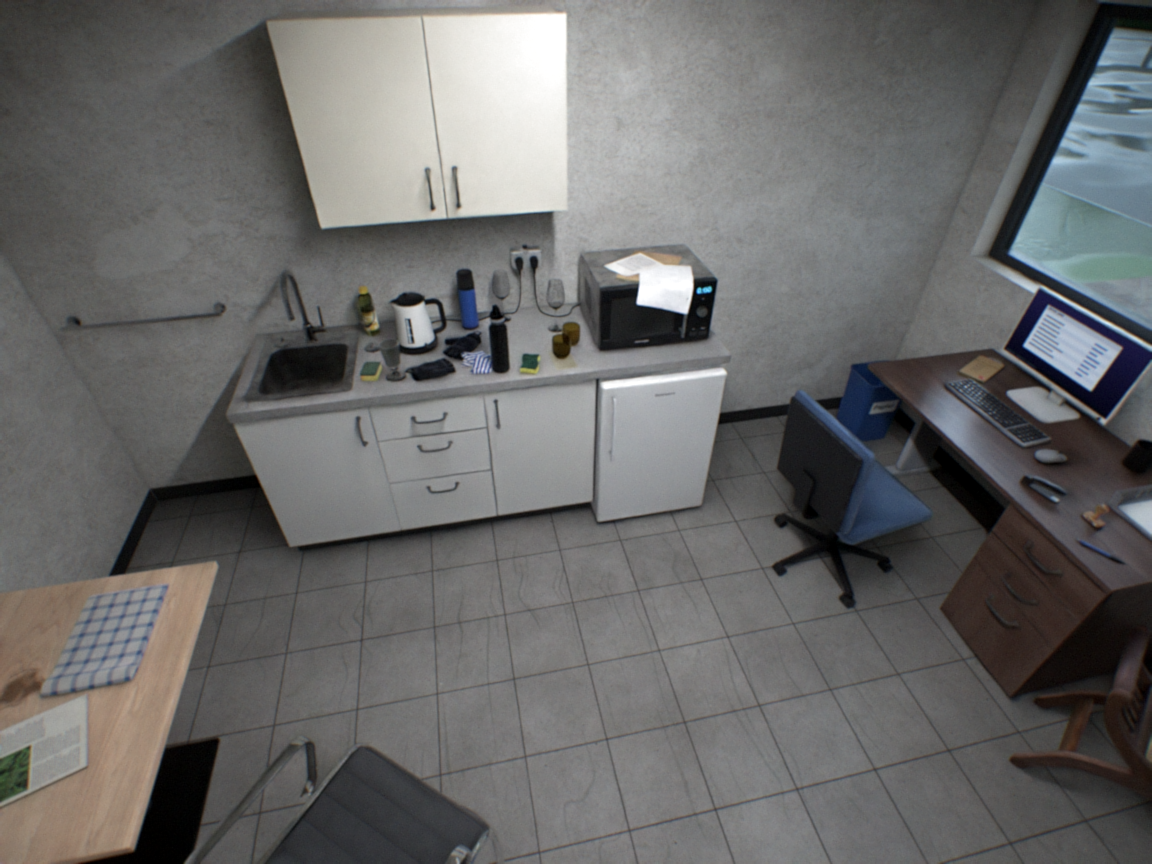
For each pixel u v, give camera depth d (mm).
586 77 2291
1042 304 2450
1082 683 2331
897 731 2193
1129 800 2006
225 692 2306
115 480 2766
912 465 3214
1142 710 1862
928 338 3290
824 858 1885
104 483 2681
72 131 2059
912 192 2890
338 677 2356
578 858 1887
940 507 3070
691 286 2395
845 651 2444
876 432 3443
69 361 2549
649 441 2665
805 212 2840
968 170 2877
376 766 1645
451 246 2592
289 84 1836
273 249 2446
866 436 3448
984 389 2578
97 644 1643
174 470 3008
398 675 2364
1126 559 1892
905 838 1926
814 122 2579
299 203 2358
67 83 1974
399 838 1507
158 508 3061
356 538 2872
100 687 1553
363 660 2413
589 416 2595
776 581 2714
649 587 2689
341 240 2480
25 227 2209
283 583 2703
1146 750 1780
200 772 2052
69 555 2392
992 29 2485
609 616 2573
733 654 2435
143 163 2163
